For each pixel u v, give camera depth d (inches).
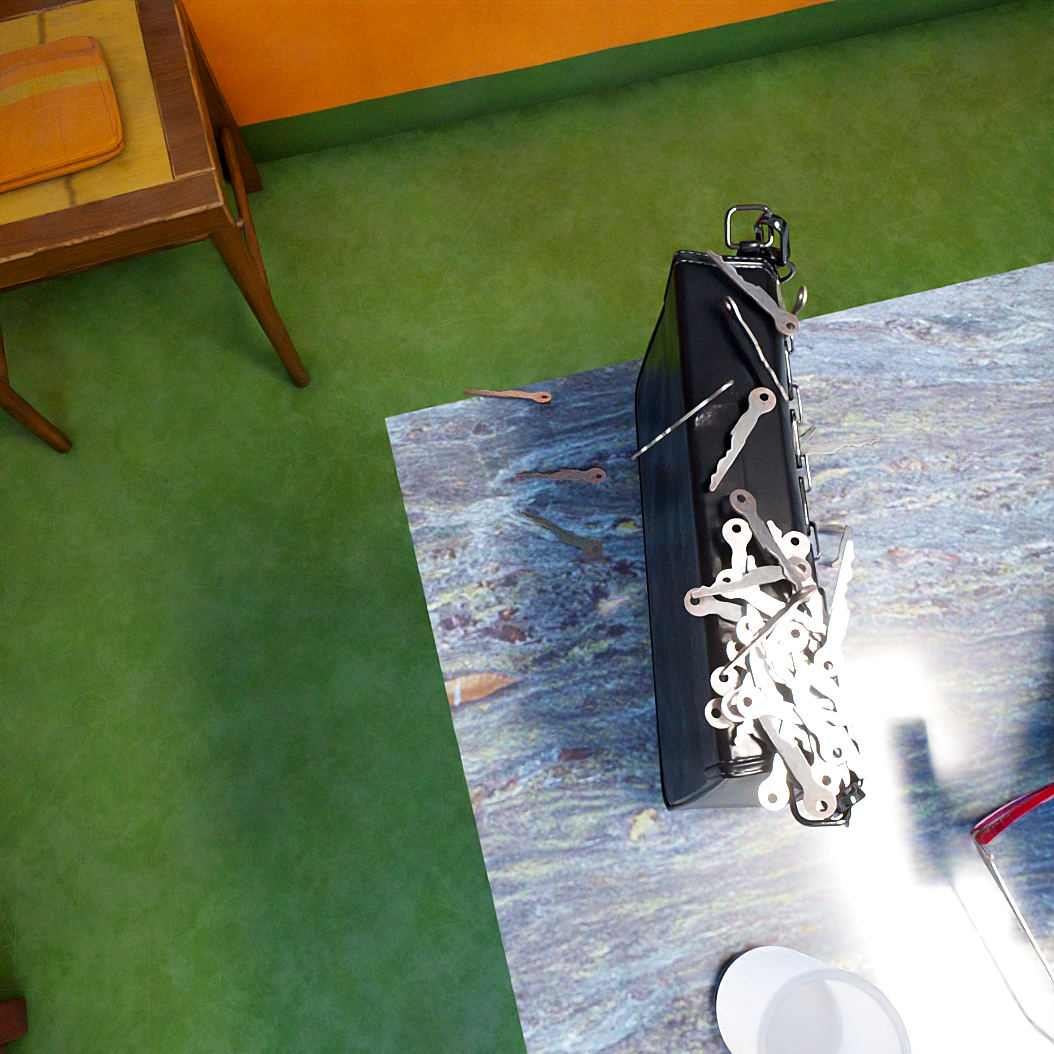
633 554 23.82
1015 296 25.95
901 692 22.57
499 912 21.20
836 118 63.79
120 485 56.34
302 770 50.76
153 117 43.10
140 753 51.25
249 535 55.14
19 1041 46.86
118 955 48.02
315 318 59.71
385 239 61.49
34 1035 46.93
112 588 54.29
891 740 22.21
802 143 63.19
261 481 56.22
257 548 54.87
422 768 50.66
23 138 41.68
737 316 17.81
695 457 17.47
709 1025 20.38
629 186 62.39
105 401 58.16
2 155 41.45
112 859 49.52
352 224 61.92
